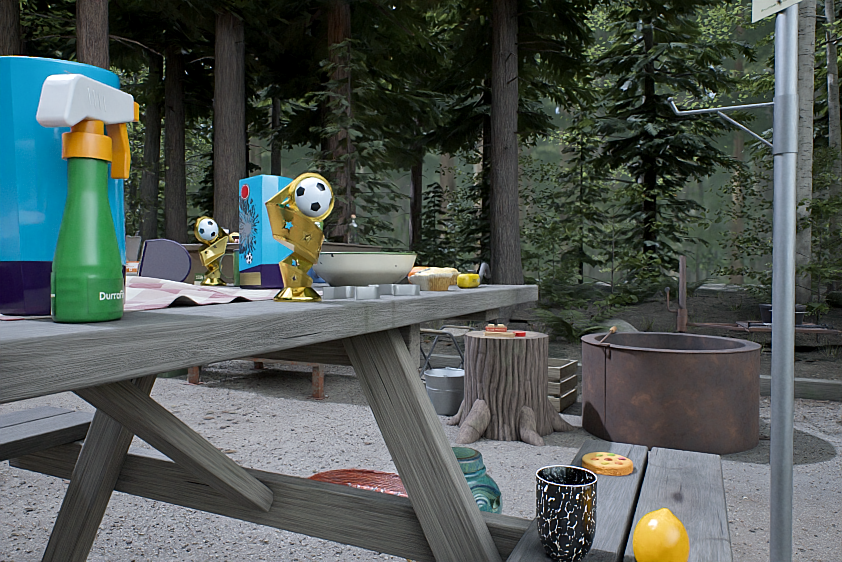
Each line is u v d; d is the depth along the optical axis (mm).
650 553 648
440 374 3394
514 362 2737
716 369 2519
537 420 2781
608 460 1037
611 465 1016
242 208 1099
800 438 2776
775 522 1462
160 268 1107
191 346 463
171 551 1654
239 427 2944
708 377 2517
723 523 819
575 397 3479
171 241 1116
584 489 687
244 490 1019
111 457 1214
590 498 692
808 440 2744
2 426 1310
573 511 686
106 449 1219
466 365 2895
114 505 1974
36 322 441
